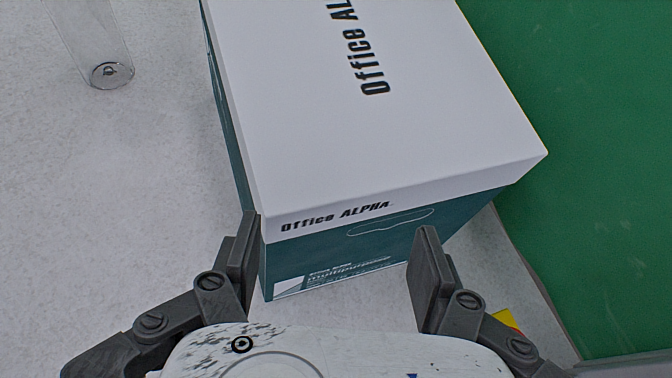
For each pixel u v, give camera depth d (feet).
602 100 1.255
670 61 1.053
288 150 0.894
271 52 1.016
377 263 1.511
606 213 1.342
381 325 1.537
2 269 1.429
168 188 1.658
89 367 0.394
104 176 1.641
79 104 1.773
